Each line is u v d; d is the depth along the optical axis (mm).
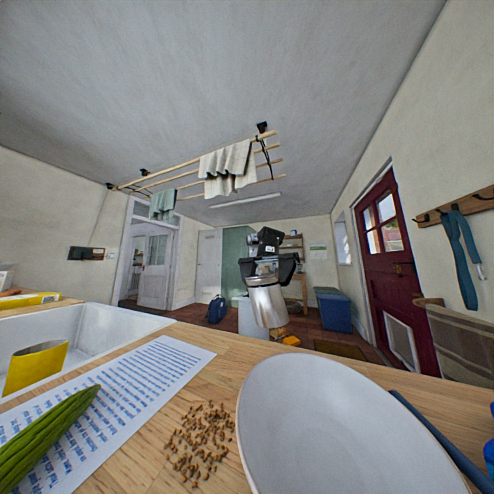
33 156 1252
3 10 526
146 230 3260
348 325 1644
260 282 237
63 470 120
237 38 594
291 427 146
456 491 85
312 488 107
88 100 820
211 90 774
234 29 571
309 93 790
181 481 115
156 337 333
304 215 2885
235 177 805
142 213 2732
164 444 138
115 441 140
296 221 3005
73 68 685
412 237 760
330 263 2625
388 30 575
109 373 225
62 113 891
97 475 118
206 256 3035
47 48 620
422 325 794
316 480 111
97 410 169
